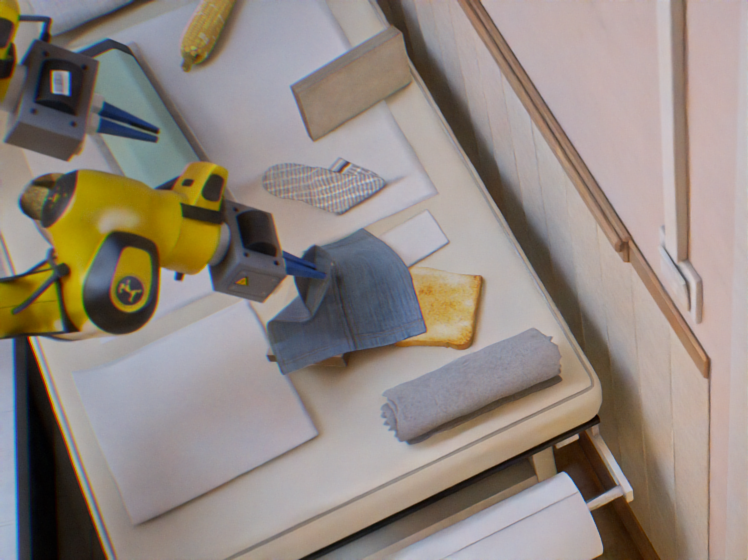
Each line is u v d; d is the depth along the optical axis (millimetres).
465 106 2263
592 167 1717
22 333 1625
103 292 1559
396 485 1849
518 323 1962
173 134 2055
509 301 1981
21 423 2103
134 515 1792
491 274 2004
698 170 1359
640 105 1439
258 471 1844
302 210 2059
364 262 1958
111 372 1914
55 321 1616
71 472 2433
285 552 1822
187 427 1868
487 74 2014
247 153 2114
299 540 1821
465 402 1838
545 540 1929
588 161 1722
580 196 1731
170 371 1917
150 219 1611
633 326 1853
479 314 1969
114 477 1824
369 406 1894
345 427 1877
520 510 1940
